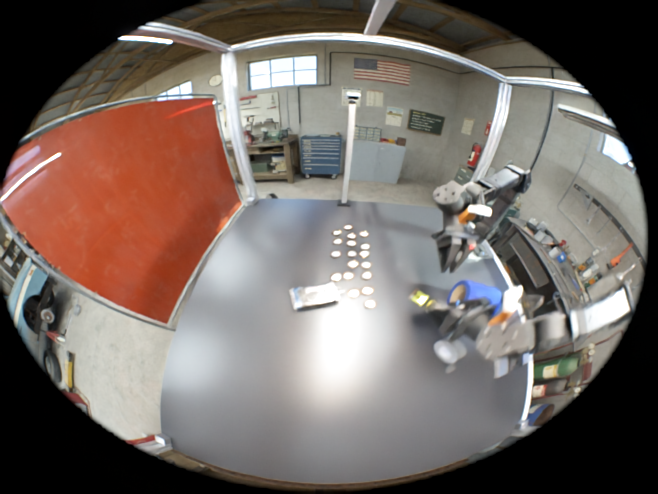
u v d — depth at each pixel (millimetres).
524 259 766
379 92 1856
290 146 2426
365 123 2432
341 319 419
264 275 528
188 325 370
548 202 793
